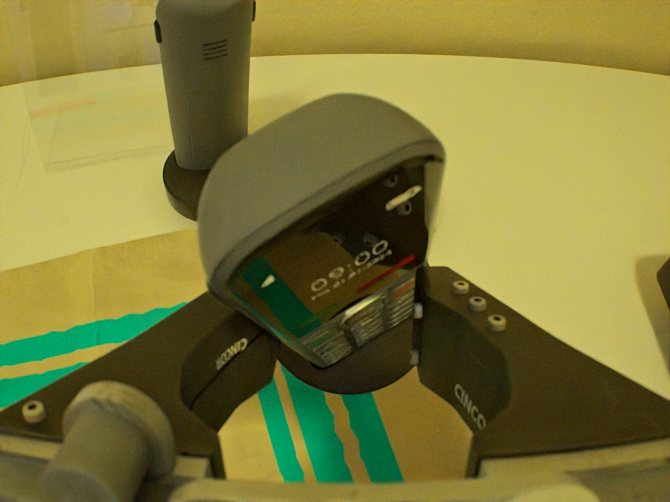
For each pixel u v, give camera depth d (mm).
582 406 81
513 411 82
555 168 376
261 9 413
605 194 365
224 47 233
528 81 441
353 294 130
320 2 416
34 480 67
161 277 295
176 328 110
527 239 333
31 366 254
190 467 71
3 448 70
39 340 264
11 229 307
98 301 280
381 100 86
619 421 76
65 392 85
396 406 261
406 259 129
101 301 281
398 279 143
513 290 309
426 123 392
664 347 291
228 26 223
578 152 390
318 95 401
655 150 406
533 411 81
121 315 278
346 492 52
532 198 355
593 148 396
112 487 56
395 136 81
